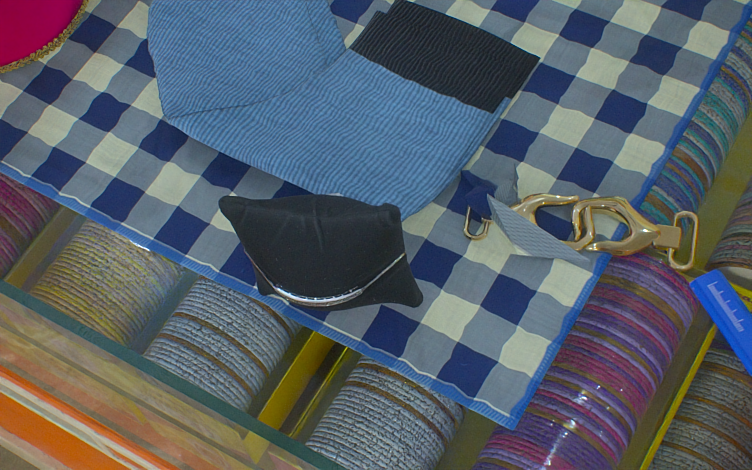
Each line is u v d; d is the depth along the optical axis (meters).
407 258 0.546
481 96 0.579
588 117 0.574
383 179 0.551
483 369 0.515
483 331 0.524
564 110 0.577
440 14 0.612
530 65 0.589
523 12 0.610
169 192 0.578
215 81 0.597
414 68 0.591
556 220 0.548
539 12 0.609
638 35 0.595
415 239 0.551
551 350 0.516
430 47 0.597
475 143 0.570
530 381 0.510
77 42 0.631
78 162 0.592
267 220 0.483
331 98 0.580
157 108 0.604
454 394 0.511
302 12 0.617
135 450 0.743
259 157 0.562
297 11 0.617
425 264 0.544
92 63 0.623
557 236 0.544
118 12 0.638
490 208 0.543
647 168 0.556
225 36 0.614
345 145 0.561
